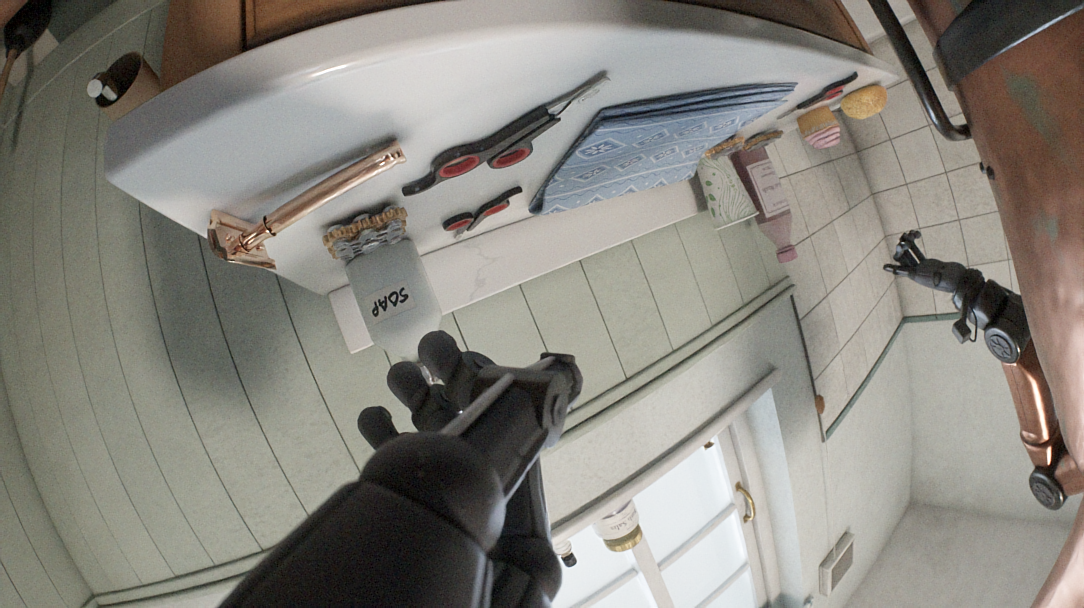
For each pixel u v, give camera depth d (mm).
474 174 243
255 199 133
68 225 244
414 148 169
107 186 281
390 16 96
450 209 301
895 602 696
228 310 361
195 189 99
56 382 219
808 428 727
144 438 289
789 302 724
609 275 550
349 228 208
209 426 335
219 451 336
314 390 395
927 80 110
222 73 75
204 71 73
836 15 304
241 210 134
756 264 673
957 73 77
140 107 63
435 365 99
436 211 289
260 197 134
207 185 102
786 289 693
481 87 140
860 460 833
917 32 578
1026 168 56
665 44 152
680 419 591
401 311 304
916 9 87
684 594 716
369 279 300
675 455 564
